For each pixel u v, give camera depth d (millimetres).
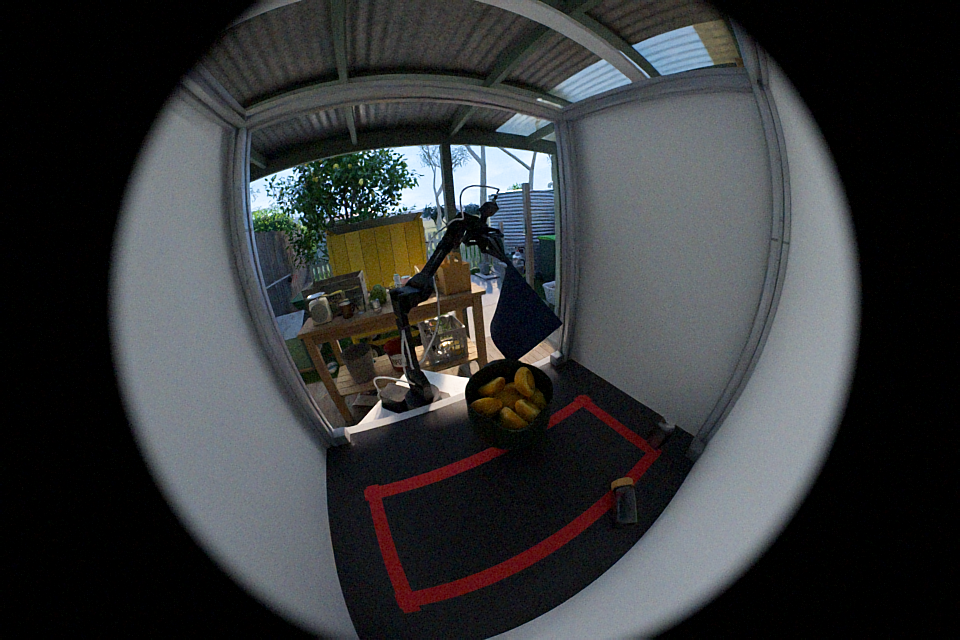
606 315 611
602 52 200
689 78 160
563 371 730
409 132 1569
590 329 681
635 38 420
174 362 77
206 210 151
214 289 185
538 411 430
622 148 409
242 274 268
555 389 654
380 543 233
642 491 286
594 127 450
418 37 547
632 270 500
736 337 267
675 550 68
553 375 718
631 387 557
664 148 315
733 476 82
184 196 90
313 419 418
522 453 456
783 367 86
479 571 197
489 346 2463
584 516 277
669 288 413
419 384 654
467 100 391
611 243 539
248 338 271
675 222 360
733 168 195
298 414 378
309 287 1448
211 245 176
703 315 341
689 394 380
